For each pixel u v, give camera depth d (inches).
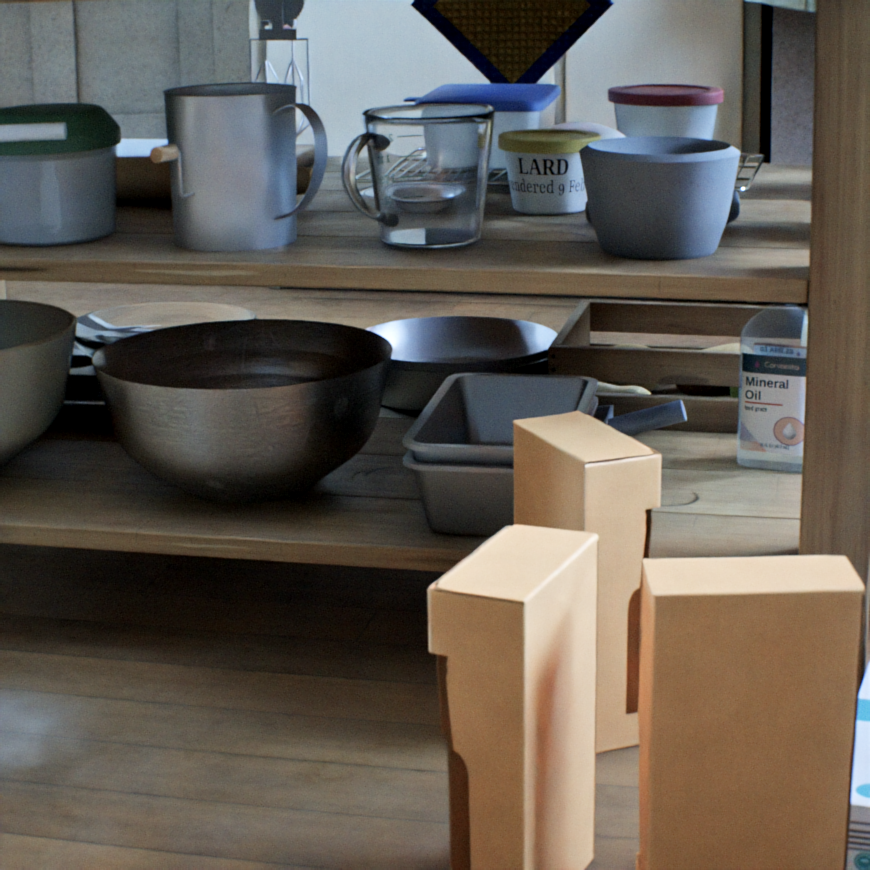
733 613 45.12
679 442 74.80
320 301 124.64
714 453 73.27
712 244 61.46
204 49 152.05
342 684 63.93
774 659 45.46
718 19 114.76
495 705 45.72
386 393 79.96
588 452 56.45
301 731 60.32
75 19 154.16
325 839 53.24
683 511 66.46
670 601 45.02
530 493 59.46
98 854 52.39
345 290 127.85
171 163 64.09
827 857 47.03
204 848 52.75
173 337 73.31
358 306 122.91
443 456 63.05
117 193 73.97
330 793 56.05
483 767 46.30
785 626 45.22
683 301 123.08
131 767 57.82
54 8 153.74
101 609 70.94
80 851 52.56
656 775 46.33
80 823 54.21
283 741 59.60
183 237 64.39
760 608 45.08
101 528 65.55
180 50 152.50
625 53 116.58
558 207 69.52
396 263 61.03
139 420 65.62
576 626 48.29
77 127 64.43
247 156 62.87
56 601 71.79
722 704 45.79
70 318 73.11
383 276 60.68
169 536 64.95
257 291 128.20
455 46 84.89
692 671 45.54
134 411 65.58
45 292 129.41
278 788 56.39
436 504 63.79
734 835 46.82
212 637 68.15
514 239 64.98
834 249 57.18
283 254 62.93
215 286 130.14
